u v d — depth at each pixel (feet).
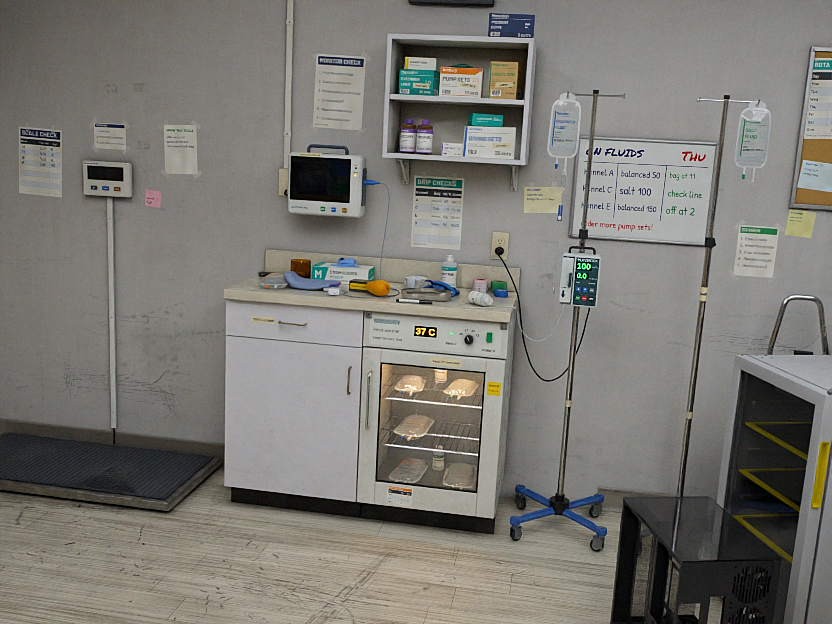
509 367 11.448
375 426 11.008
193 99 12.245
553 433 12.229
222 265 12.629
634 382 11.897
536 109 11.455
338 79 11.833
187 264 12.722
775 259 11.280
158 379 13.149
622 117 11.286
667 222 11.402
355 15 11.639
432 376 10.788
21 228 13.082
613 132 11.340
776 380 8.923
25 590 9.373
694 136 11.175
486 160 10.857
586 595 9.886
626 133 11.314
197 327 12.879
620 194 11.440
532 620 9.305
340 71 11.809
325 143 12.032
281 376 11.137
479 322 10.549
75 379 13.397
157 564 10.079
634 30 11.065
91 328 13.187
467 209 11.858
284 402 11.197
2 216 13.100
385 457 11.097
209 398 13.059
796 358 9.641
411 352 10.751
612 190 11.449
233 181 12.365
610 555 10.896
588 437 12.152
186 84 12.222
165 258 12.765
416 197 11.946
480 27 11.387
